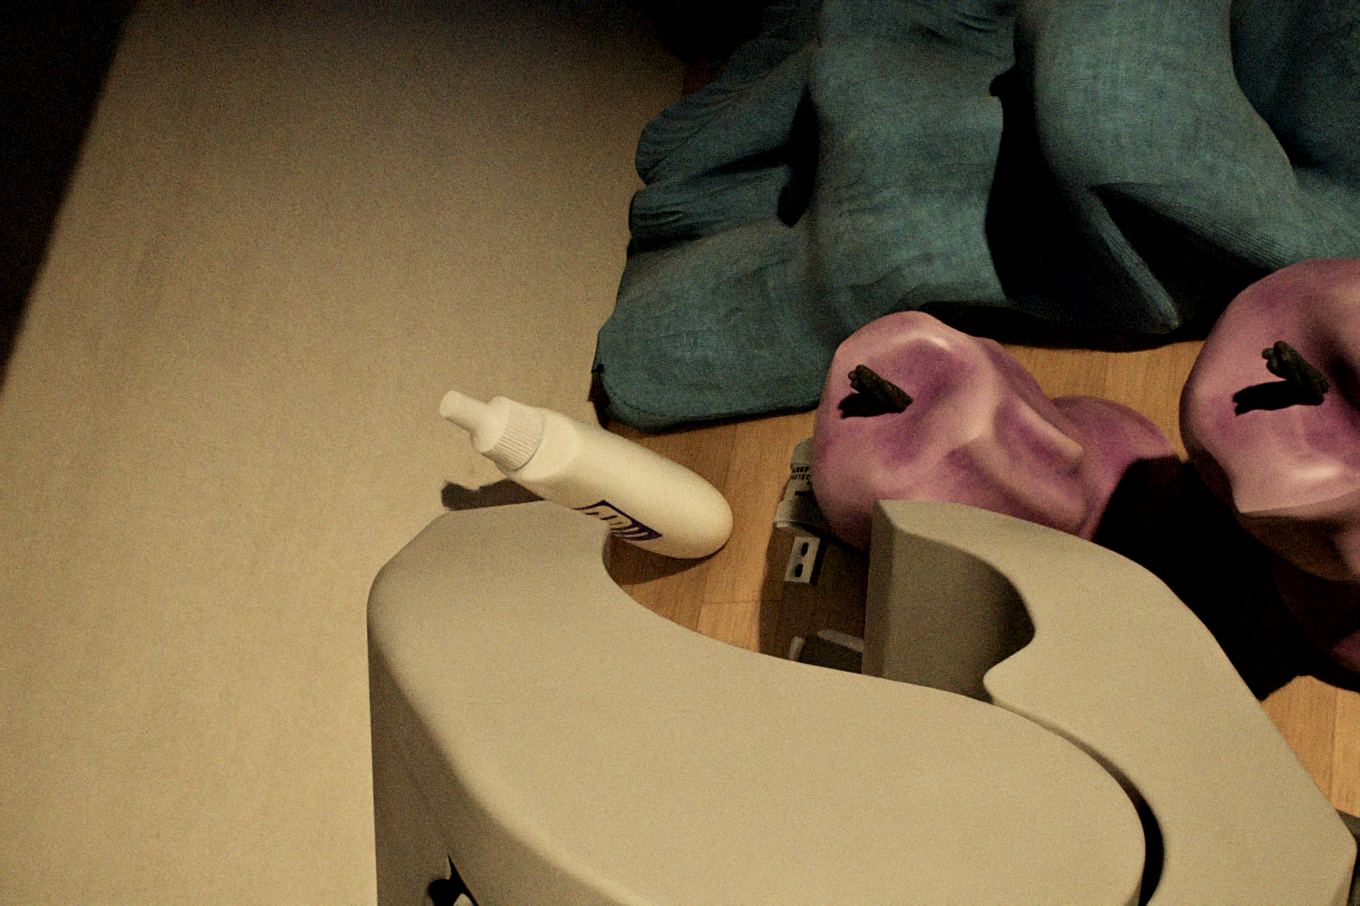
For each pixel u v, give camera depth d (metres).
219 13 0.591
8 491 0.521
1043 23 0.477
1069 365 0.539
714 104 0.663
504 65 0.686
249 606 0.579
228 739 0.569
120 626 0.544
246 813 0.571
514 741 0.127
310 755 0.591
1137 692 0.139
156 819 0.547
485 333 0.666
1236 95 0.453
